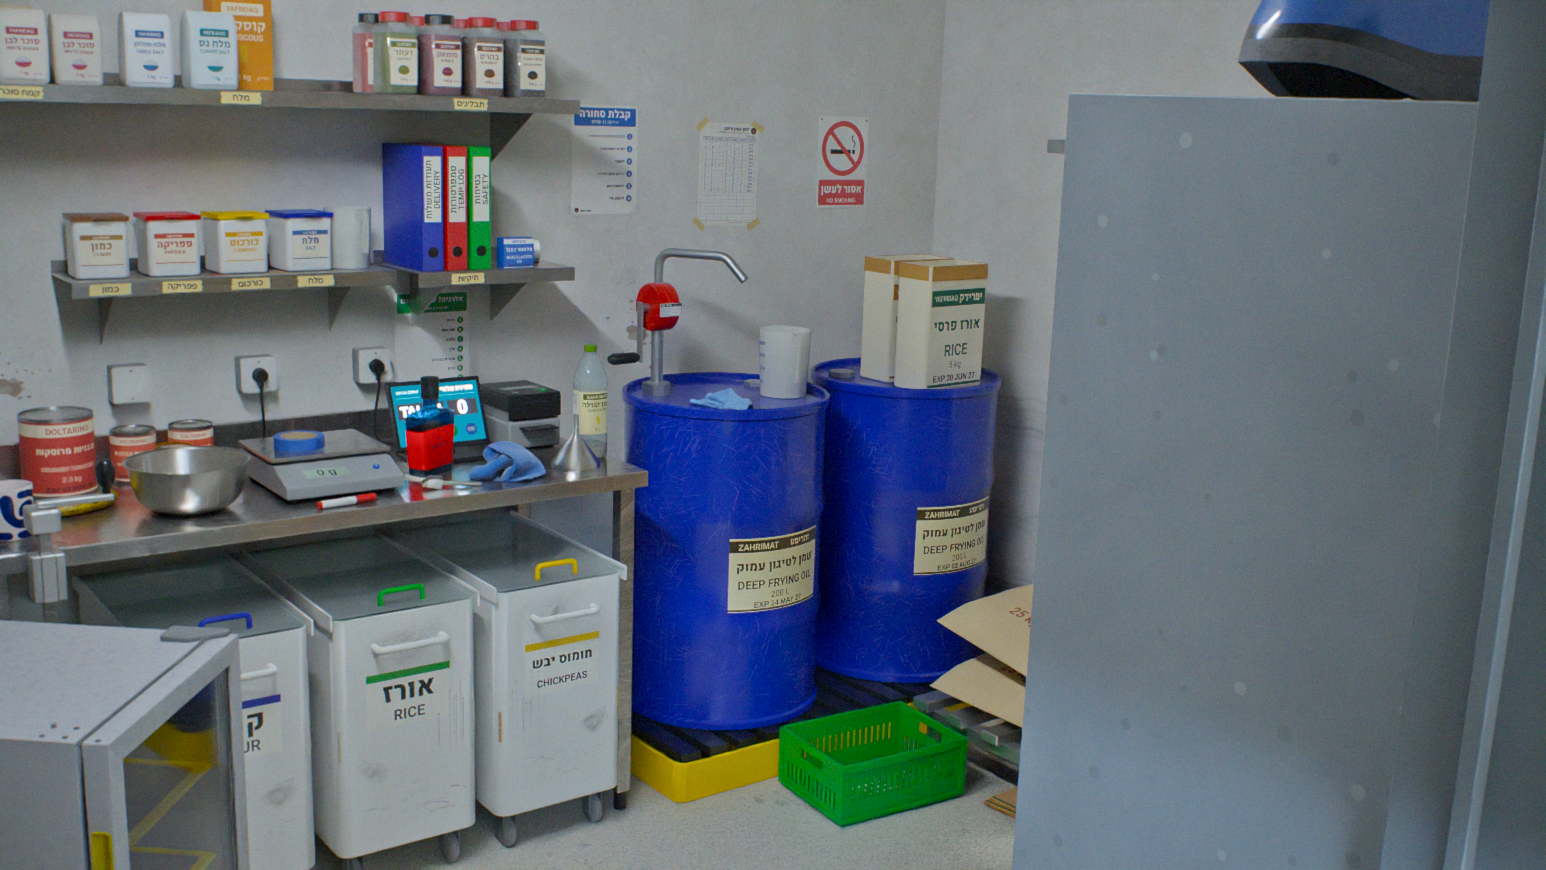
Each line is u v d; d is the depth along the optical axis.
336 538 3.978
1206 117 1.273
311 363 3.848
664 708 4.156
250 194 3.676
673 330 4.488
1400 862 1.103
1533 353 0.972
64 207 3.430
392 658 3.375
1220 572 1.309
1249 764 1.304
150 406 3.629
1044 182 4.615
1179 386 1.324
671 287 4.145
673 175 4.386
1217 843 1.340
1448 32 1.225
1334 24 1.234
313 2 3.678
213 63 3.315
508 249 3.836
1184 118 1.291
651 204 4.360
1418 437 1.149
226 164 3.628
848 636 4.537
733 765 4.054
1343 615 1.216
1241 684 1.303
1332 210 1.188
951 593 4.503
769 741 4.120
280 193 3.719
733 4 4.397
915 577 4.454
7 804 2.205
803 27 4.560
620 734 3.879
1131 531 1.384
